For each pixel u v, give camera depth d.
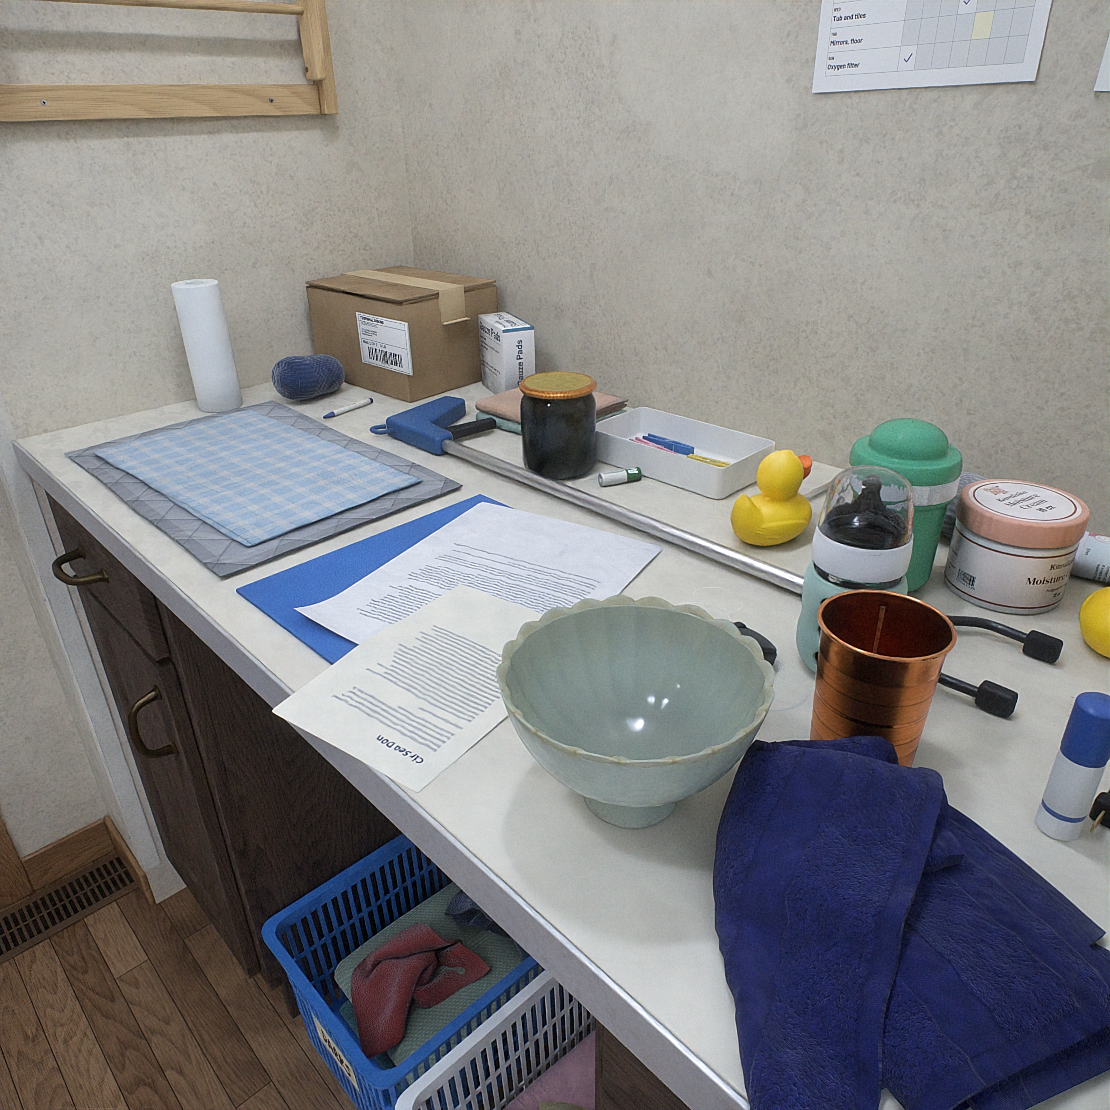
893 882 0.409
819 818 0.435
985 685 0.583
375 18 1.280
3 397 1.111
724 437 1.002
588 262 1.169
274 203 1.269
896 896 0.399
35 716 1.478
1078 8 0.685
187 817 1.218
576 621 0.541
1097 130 0.702
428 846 0.522
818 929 0.403
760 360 1.019
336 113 1.258
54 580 1.230
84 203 1.100
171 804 1.272
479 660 0.650
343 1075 1.204
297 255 1.320
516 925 0.466
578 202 1.146
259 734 1.111
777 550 0.808
